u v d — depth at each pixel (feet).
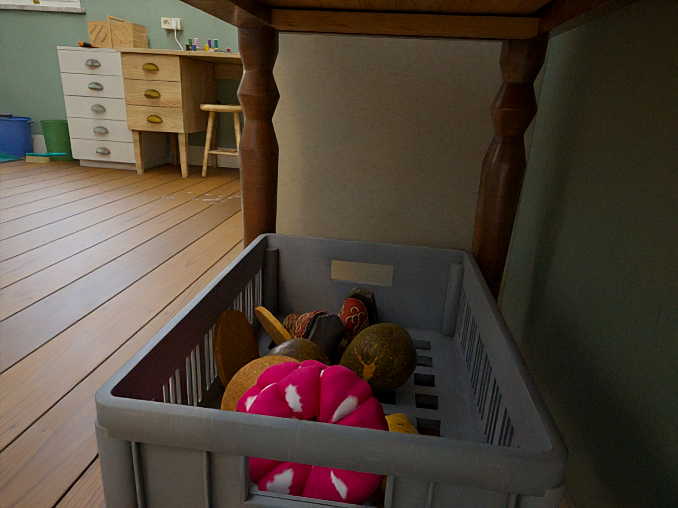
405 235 2.659
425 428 1.607
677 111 1.192
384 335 1.619
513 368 1.184
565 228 1.855
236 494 1.007
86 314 3.653
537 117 2.358
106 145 9.820
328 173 2.600
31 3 11.031
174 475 1.012
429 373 1.864
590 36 1.788
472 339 1.746
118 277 4.389
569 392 1.683
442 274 2.105
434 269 2.102
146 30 10.236
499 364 1.320
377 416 1.100
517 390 1.137
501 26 1.672
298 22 1.751
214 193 8.234
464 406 1.673
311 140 2.553
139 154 9.454
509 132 1.908
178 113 8.984
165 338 1.219
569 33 2.017
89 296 3.964
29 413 2.537
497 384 1.325
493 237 2.034
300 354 1.433
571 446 1.630
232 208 7.239
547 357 1.925
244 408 1.253
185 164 9.403
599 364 1.478
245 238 2.205
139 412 0.938
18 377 2.838
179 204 7.304
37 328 3.408
